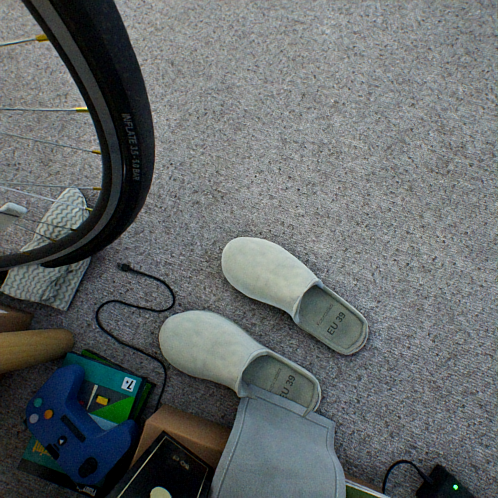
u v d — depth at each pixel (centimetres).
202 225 53.0
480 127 54.6
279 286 43.2
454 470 43.0
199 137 57.0
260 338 48.3
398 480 43.0
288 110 57.3
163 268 51.6
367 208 52.2
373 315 48.2
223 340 42.5
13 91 61.4
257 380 45.4
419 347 46.8
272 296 43.8
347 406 45.4
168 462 33.8
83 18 18.9
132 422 43.3
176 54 61.6
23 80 61.9
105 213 38.9
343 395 45.8
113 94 23.6
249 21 62.5
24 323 49.2
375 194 52.7
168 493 29.6
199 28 62.8
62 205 50.6
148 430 39.4
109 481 43.0
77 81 23.3
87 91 23.8
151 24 63.6
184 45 62.0
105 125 26.9
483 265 49.1
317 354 47.3
